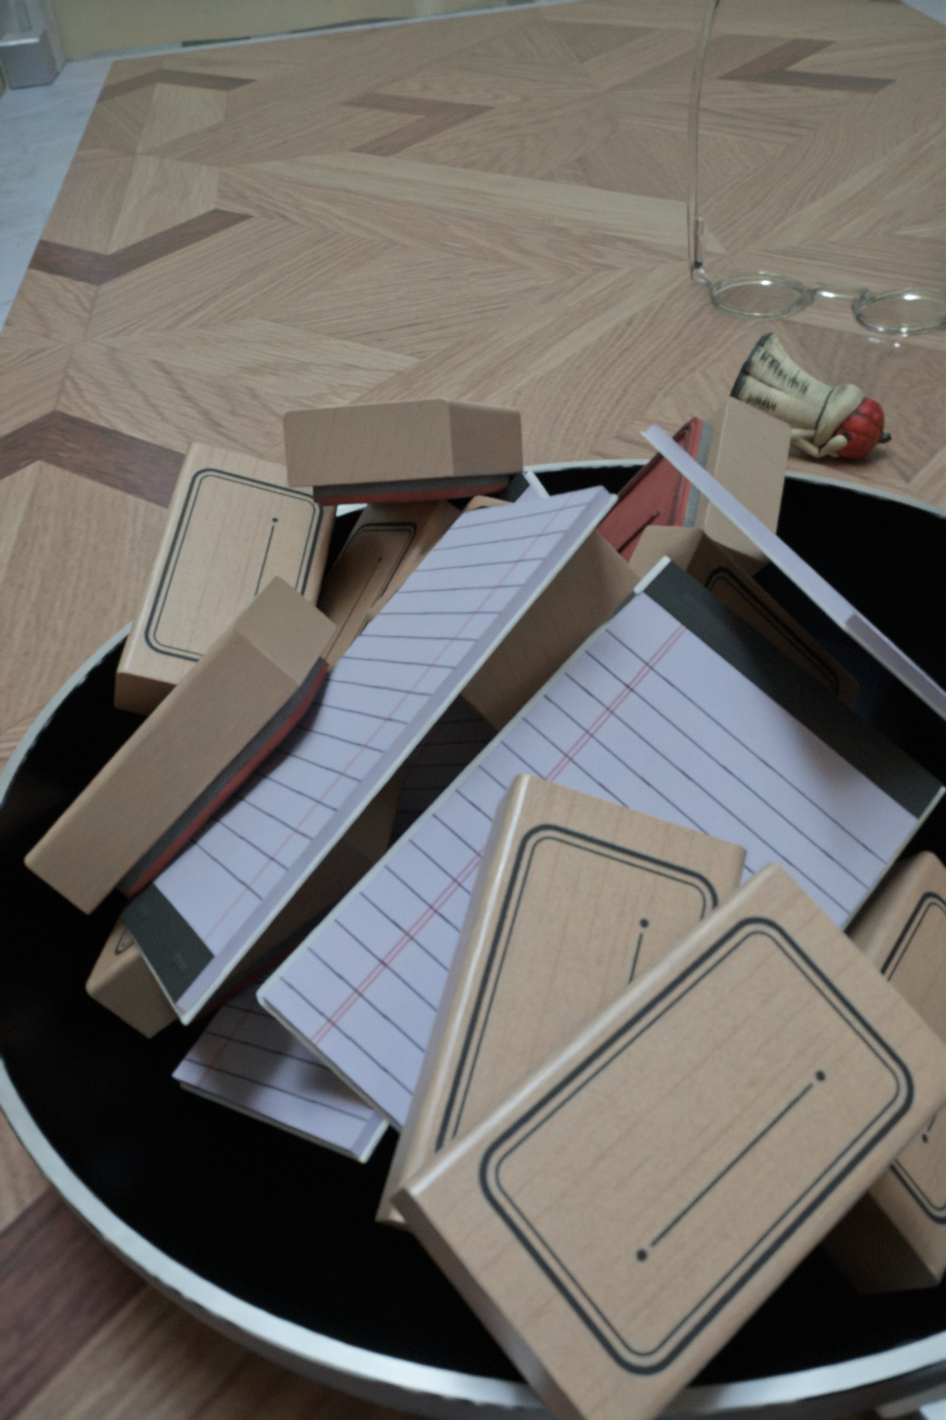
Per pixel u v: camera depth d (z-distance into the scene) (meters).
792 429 0.507
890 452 0.512
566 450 0.537
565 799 0.231
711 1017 0.195
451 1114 0.208
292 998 0.234
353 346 0.639
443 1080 0.210
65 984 0.298
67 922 0.312
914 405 0.540
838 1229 0.236
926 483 0.492
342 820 0.241
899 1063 0.197
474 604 0.265
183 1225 0.253
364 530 0.373
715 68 0.972
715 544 0.309
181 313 0.692
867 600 0.383
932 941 0.266
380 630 0.305
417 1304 0.250
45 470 0.566
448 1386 0.193
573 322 0.637
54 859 0.295
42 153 0.964
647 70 0.985
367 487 0.335
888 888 0.275
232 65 1.121
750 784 0.266
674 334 0.615
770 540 0.251
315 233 0.770
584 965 0.221
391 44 1.128
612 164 0.819
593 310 0.646
